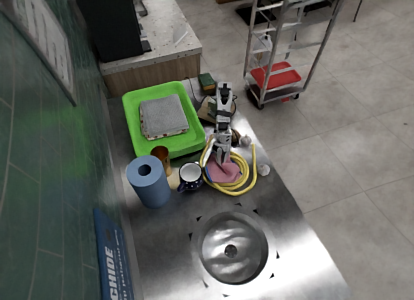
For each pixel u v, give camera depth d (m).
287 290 0.778
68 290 0.376
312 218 1.810
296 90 2.344
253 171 1.004
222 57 2.884
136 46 1.408
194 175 0.998
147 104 1.118
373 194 1.906
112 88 1.516
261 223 0.892
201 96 1.263
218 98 0.932
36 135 0.419
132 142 1.028
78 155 0.595
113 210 0.756
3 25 0.469
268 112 2.394
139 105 1.168
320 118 2.337
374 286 1.581
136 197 0.959
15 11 0.542
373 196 1.898
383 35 3.009
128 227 0.852
